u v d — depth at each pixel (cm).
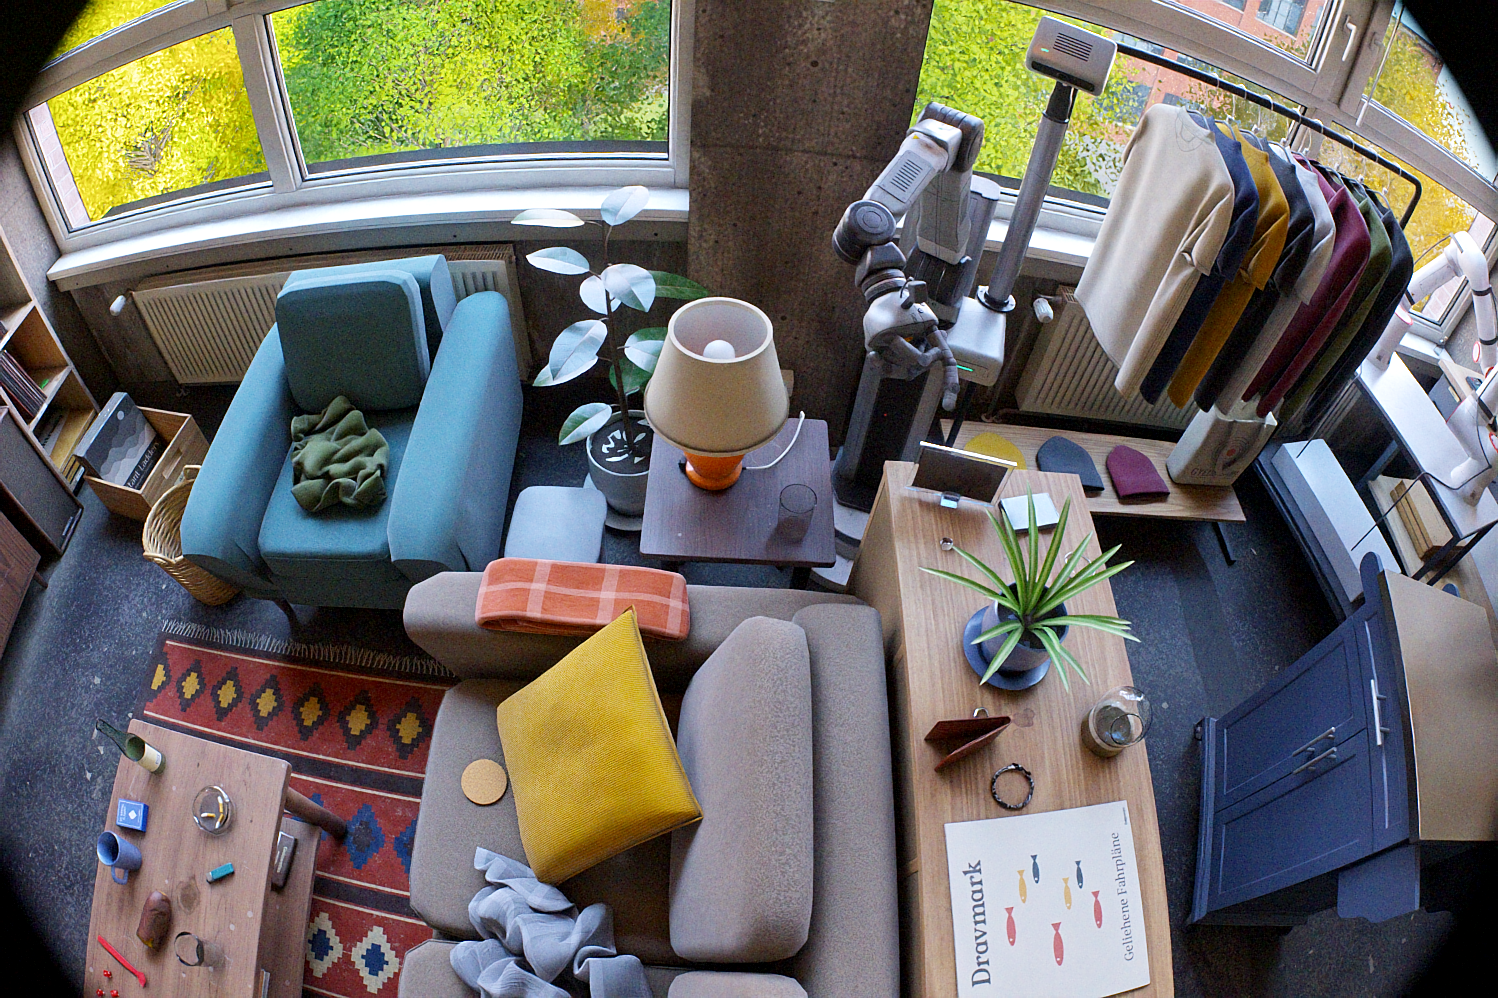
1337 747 116.3
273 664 181.7
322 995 128.6
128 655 175.2
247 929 103.4
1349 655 122.1
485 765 131.7
